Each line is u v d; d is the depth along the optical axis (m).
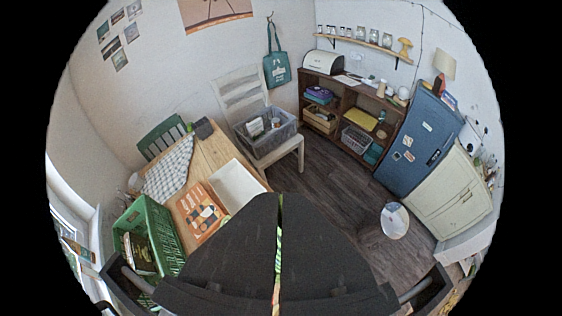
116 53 0.268
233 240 0.054
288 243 0.054
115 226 0.297
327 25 0.848
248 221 0.067
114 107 0.460
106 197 0.375
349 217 1.081
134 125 0.642
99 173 0.371
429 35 0.250
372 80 0.836
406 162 0.804
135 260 0.256
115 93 0.420
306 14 0.858
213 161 0.652
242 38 0.780
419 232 0.793
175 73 0.666
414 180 0.785
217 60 0.795
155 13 0.284
